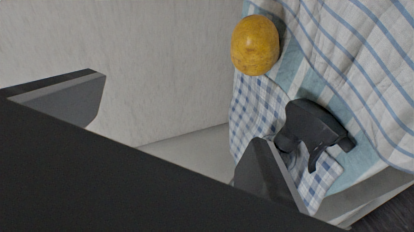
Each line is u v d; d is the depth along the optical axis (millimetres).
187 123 756
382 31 237
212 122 805
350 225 1484
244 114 534
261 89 450
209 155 743
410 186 1109
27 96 60
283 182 72
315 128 307
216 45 583
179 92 647
